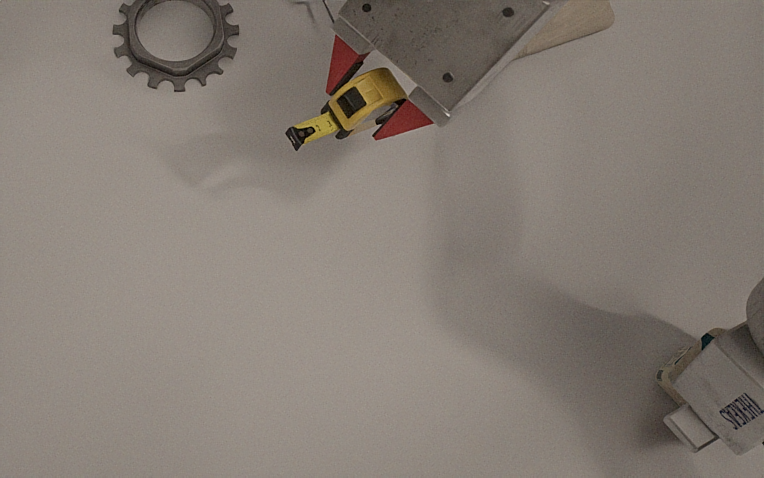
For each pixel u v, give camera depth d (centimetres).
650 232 63.2
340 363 59.7
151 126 69.9
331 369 59.5
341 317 61.3
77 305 62.7
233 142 68.8
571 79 70.1
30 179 68.1
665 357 58.7
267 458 56.8
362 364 59.6
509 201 65.0
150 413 58.6
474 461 56.1
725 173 65.3
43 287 63.5
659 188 64.9
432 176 66.4
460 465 56.0
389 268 62.9
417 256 63.2
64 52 74.1
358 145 68.1
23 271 64.2
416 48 46.0
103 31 75.0
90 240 65.2
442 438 56.9
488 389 58.3
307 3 75.3
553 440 56.5
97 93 71.8
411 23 46.0
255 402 58.6
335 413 58.0
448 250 63.4
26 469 57.2
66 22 75.7
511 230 63.9
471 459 56.2
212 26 74.6
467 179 66.1
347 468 56.3
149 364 60.3
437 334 60.3
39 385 60.0
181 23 75.0
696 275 61.5
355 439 57.1
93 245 65.0
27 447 57.9
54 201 67.0
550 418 57.2
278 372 59.6
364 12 48.0
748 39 71.1
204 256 64.1
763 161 65.6
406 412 57.8
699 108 68.1
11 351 61.3
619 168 65.9
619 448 56.0
